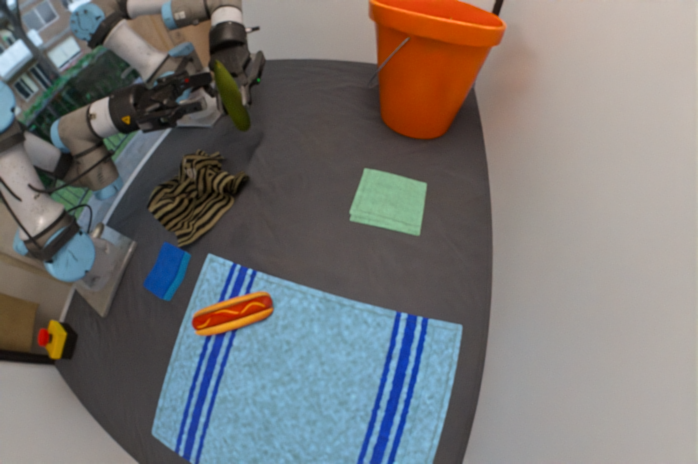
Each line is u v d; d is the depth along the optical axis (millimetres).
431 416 259
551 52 218
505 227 342
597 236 148
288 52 697
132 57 281
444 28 242
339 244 386
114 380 263
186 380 278
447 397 270
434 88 355
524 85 308
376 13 280
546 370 167
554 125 228
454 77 329
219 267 366
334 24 576
